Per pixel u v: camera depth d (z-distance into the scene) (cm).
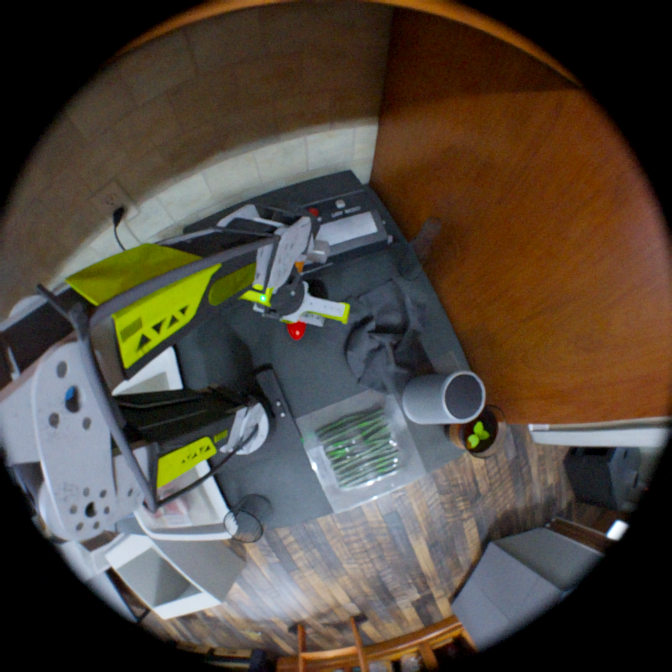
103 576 63.6
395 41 18.6
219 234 20.0
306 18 13.4
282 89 27.1
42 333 5.1
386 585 101.7
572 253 17.2
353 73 26.7
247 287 18.5
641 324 9.3
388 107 34.1
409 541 111.9
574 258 17.1
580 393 20.1
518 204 22.2
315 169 48.7
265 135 35.8
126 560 58.6
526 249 24.2
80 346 5.3
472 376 31.1
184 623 74.1
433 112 25.8
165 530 35.8
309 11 12.1
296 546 111.7
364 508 118.8
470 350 45.6
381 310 49.4
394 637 79.6
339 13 13.1
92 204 27.1
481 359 42.7
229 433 24.6
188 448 16.0
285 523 39.4
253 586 100.0
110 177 25.5
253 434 31.5
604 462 71.9
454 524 113.5
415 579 102.0
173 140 27.6
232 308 49.3
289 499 40.8
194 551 84.3
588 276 15.8
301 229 24.6
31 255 21.8
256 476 41.9
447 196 34.6
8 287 20.0
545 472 117.6
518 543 84.4
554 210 17.2
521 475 119.1
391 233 54.4
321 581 103.7
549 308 23.6
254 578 102.5
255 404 31.1
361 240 47.5
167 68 13.7
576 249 16.4
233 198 47.6
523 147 16.4
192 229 45.6
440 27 10.9
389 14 13.3
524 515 109.6
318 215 46.1
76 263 35.2
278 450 41.6
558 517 103.2
